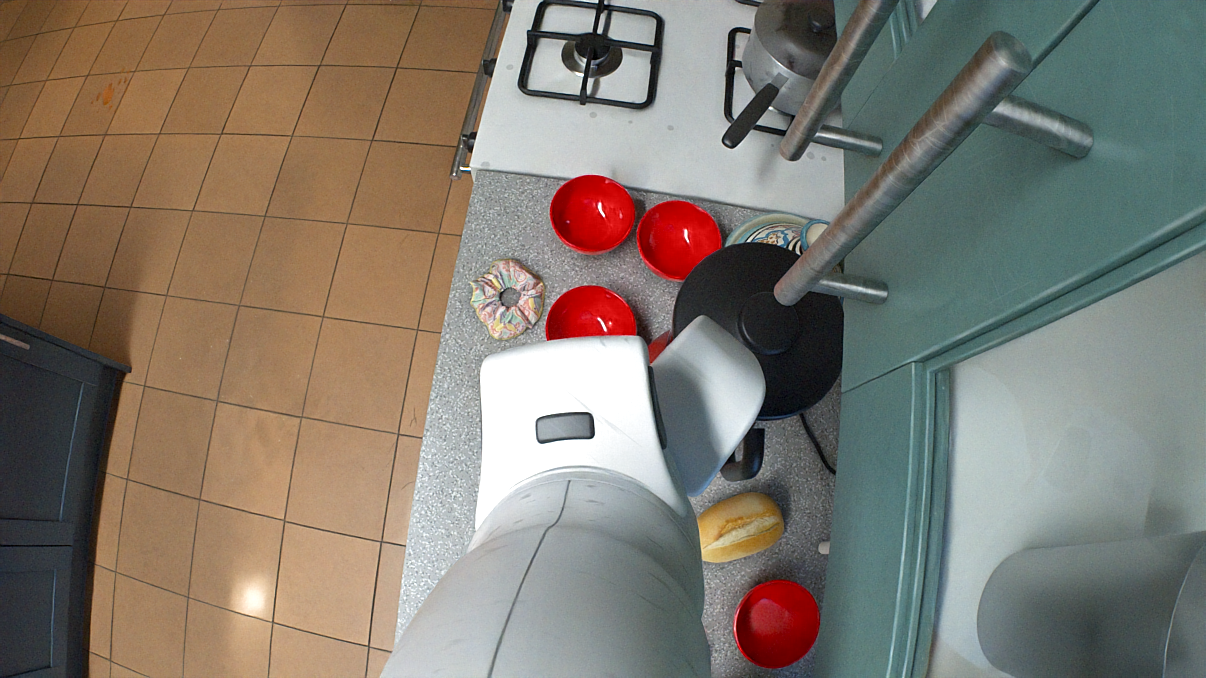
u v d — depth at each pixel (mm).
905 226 240
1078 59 130
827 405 872
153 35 1976
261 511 1641
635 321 880
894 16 262
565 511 197
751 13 1027
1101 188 125
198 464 1653
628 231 843
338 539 1643
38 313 1705
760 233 857
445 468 820
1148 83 105
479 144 932
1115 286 124
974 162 188
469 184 1892
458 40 2013
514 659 117
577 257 894
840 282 251
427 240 1845
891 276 250
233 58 1960
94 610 1517
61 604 1346
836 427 866
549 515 195
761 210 944
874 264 269
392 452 1706
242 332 1748
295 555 1623
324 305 1782
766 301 492
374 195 1867
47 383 1306
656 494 223
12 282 1719
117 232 1788
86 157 1844
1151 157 106
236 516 1631
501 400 235
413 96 1952
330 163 1883
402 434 1719
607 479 218
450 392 842
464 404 840
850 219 194
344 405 1724
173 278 1768
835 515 275
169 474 1638
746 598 750
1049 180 147
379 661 1578
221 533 1616
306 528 1642
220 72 1944
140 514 1602
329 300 1787
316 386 1730
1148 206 108
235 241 1808
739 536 770
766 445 854
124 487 1615
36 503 1270
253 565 1605
